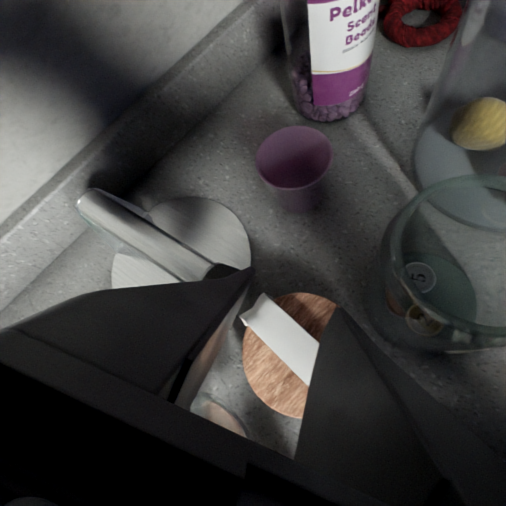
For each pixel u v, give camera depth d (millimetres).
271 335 202
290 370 218
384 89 320
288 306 233
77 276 329
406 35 319
